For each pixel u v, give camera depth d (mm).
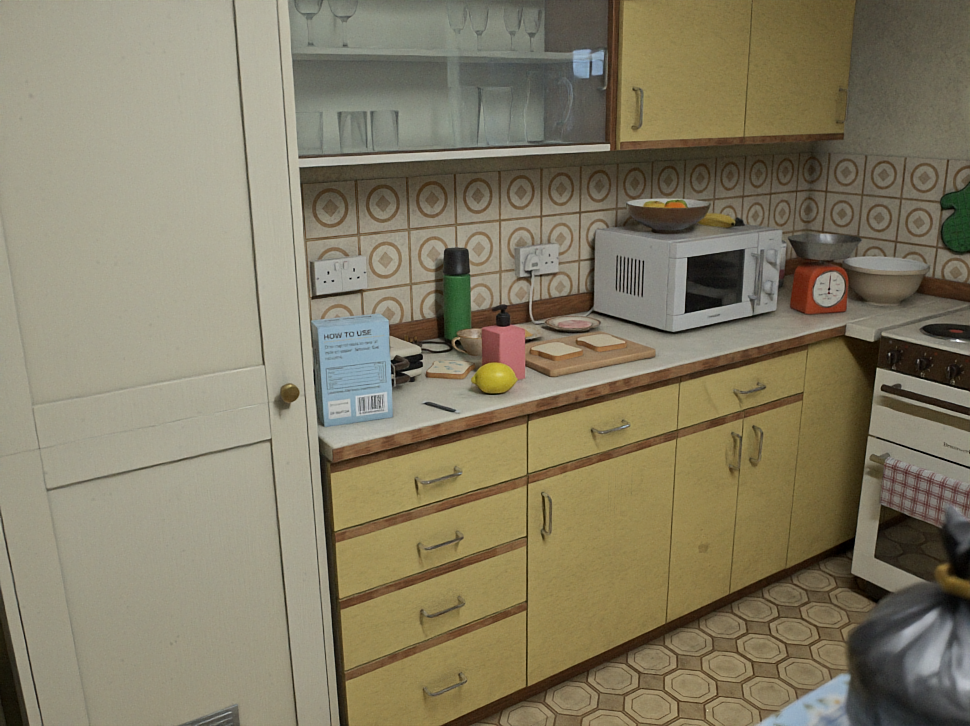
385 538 1889
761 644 2584
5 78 1321
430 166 2396
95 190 1430
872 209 3132
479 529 2033
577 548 2234
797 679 2423
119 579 1605
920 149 2951
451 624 2053
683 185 2948
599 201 2756
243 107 1527
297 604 1825
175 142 1484
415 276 2443
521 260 2600
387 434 1805
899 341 2498
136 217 1476
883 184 3080
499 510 2054
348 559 1847
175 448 1601
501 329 2083
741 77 2543
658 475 2346
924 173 2949
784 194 3256
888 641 860
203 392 1606
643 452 2290
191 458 1630
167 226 1509
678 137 2456
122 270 1484
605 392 2128
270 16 1516
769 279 2683
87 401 1493
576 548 2232
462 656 2097
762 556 2714
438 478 1889
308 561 1816
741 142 2603
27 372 1436
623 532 2320
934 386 2426
